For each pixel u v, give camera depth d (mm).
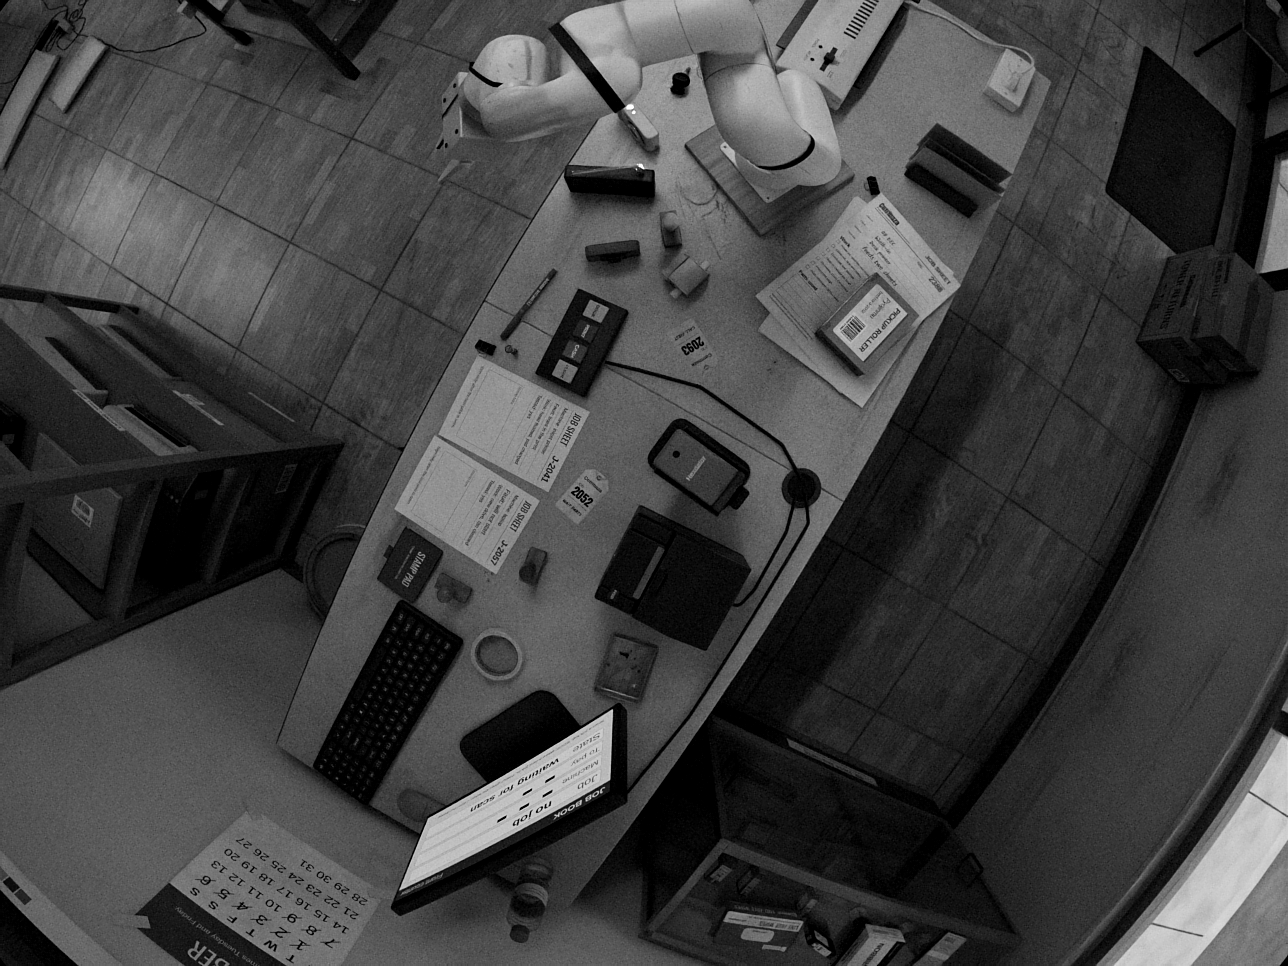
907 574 2068
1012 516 2040
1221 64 1801
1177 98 1840
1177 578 1666
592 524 1170
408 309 2035
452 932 1075
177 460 1232
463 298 2027
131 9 1923
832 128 822
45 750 819
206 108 1976
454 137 729
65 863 661
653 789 1216
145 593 1446
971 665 2092
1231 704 1223
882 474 2041
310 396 2071
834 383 1124
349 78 1937
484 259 2014
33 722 847
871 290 1063
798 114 809
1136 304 1950
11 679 863
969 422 2016
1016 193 1933
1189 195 1886
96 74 1959
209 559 1598
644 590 1081
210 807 1007
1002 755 2061
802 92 803
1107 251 1936
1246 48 1774
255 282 2039
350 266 2026
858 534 2061
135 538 1185
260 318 2051
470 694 1208
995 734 2114
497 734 1202
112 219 2027
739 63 641
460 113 710
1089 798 1554
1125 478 2012
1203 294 1654
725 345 1135
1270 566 1288
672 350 1138
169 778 998
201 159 1997
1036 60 1870
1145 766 1414
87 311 2066
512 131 652
